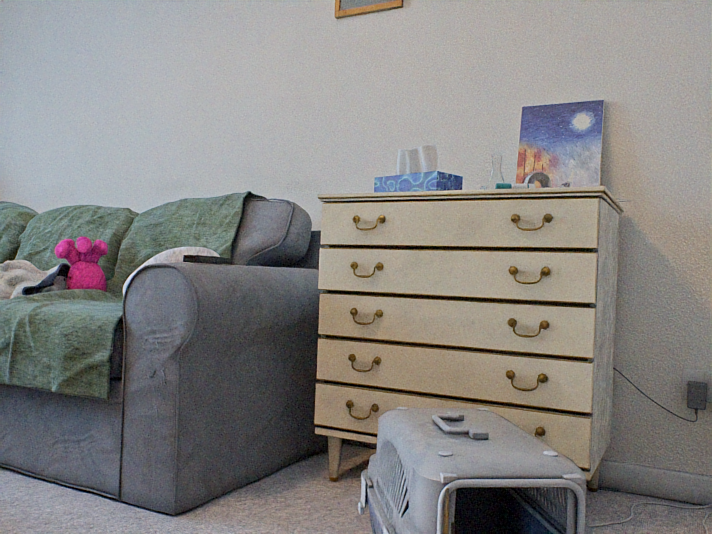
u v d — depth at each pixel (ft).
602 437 5.456
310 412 6.712
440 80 7.044
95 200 9.479
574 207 4.904
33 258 7.959
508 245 5.130
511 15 6.699
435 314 5.420
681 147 5.945
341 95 7.610
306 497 5.553
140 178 9.073
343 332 5.820
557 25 6.482
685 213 5.918
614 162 6.208
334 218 5.866
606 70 6.259
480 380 5.231
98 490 5.388
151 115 9.002
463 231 5.303
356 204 5.765
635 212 6.112
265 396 5.998
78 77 9.705
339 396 5.814
